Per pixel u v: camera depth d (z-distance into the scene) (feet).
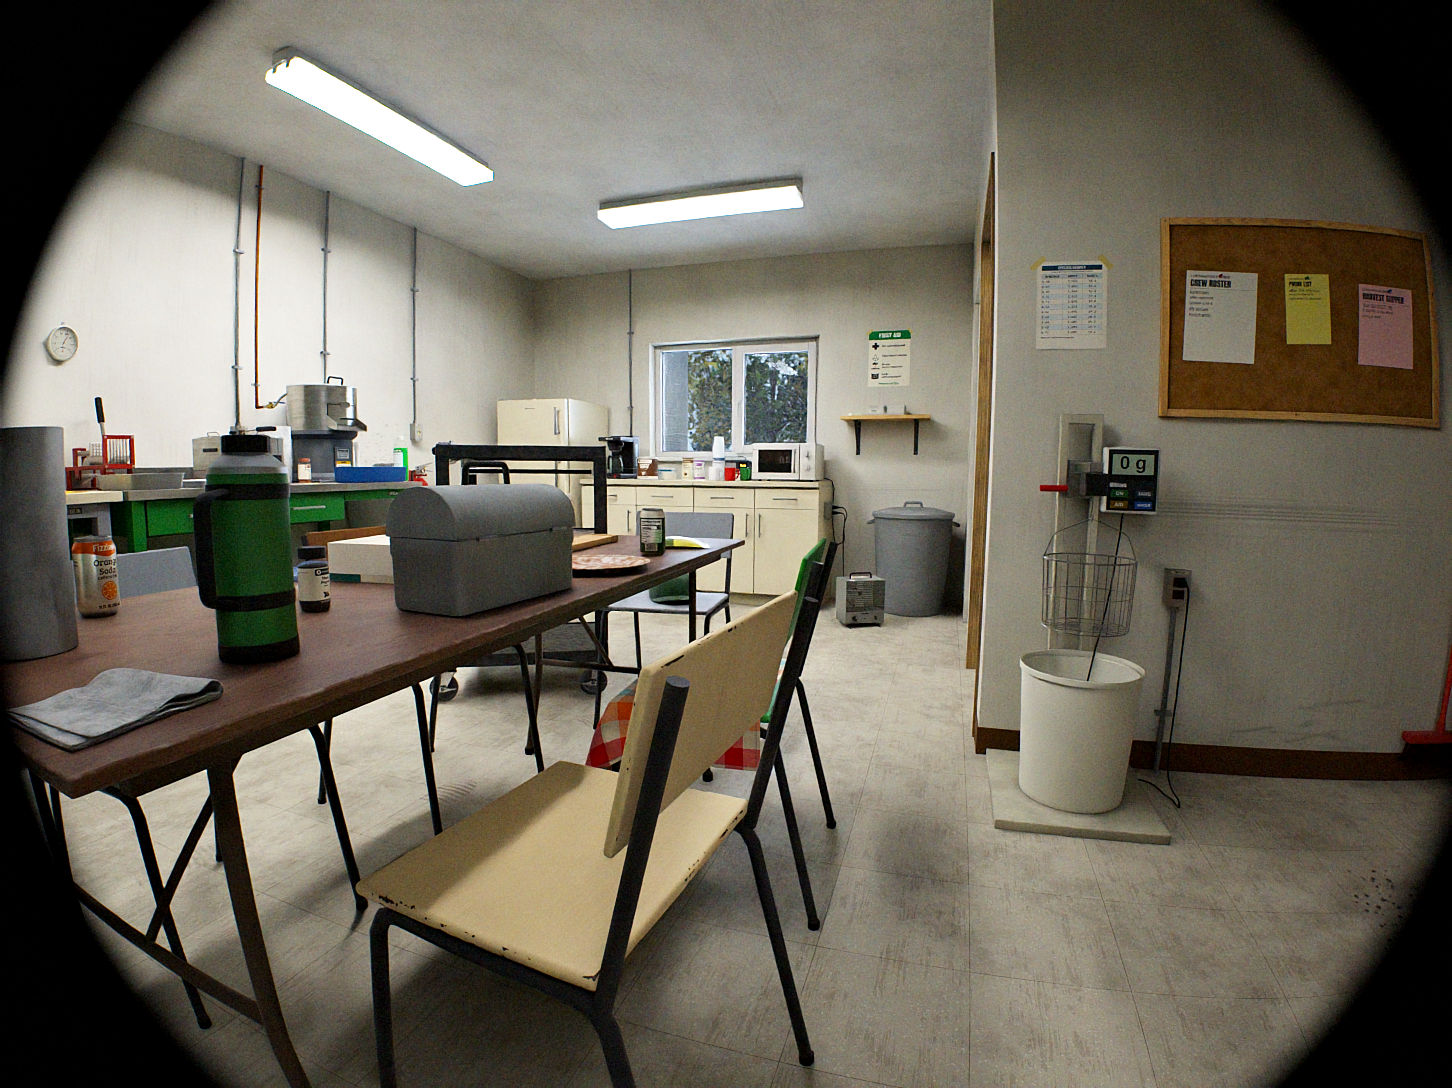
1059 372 6.726
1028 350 6.794
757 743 4.393
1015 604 7.085
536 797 3.227
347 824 5.556
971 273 14.974
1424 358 5.570
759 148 10.602
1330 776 6.238
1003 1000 3.703
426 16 6.888
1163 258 6.253
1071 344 6.657
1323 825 5.364
